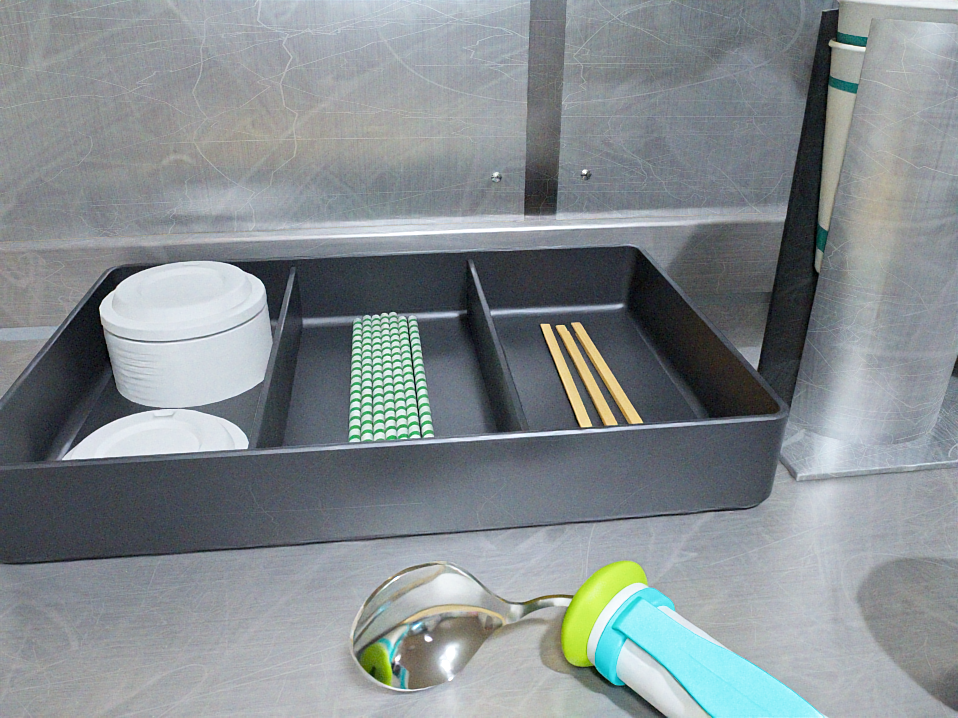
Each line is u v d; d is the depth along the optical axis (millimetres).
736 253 540
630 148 512
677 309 446
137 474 298
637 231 524
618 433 316
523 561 318
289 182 495
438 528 328
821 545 326
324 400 424
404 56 469
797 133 521
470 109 488
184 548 317
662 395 430
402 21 459
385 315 510
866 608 294
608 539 330
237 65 459
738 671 221
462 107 487
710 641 238
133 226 495
